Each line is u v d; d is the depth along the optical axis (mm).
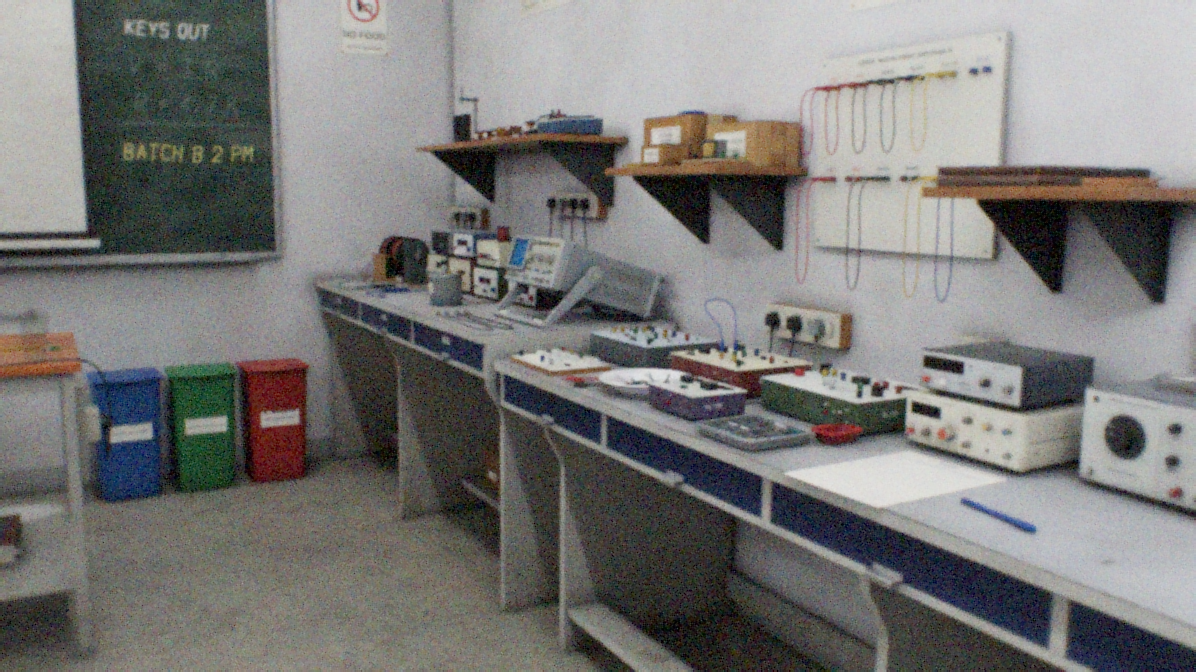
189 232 4080
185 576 3119
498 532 3547
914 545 1462
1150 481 1504
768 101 2618
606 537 2646
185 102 4011
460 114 4492
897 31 2217
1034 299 1953
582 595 2633
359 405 4493
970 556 1349
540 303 3314
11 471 3896
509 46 3995
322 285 4232
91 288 3949
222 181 4116
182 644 2655
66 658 2570
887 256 2284
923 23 2152
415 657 2593
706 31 2837
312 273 4355
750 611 2822
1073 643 1241
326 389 4449
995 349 1816
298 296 4338
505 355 2779
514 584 2886
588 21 3425
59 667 2522
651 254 3164
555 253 2880
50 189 3719
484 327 2880
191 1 3975
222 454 4015
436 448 3707
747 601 2769
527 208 3940
